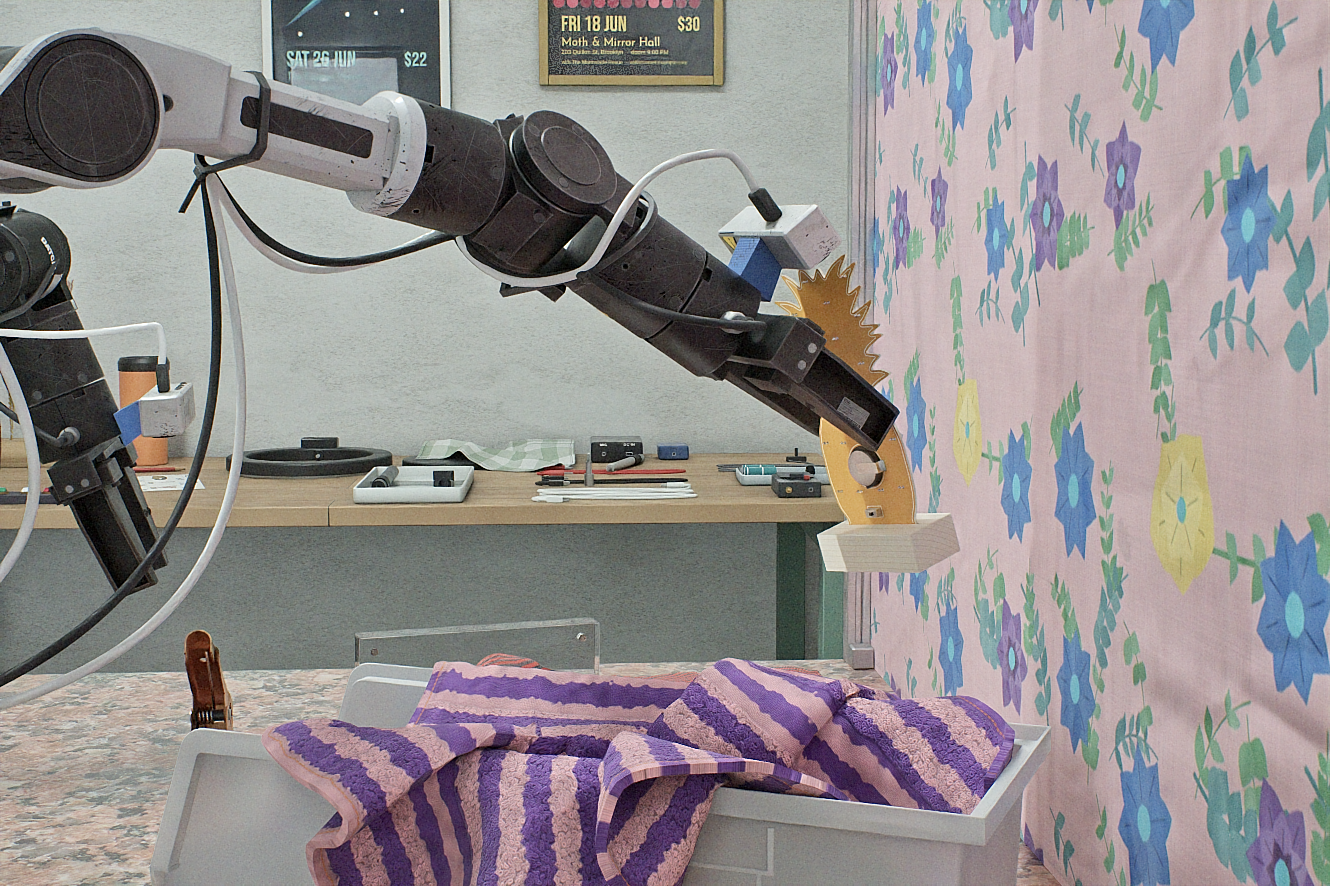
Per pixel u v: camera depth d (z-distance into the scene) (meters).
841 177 3.062
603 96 3.029
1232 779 0.716
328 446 2.941
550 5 3.003
